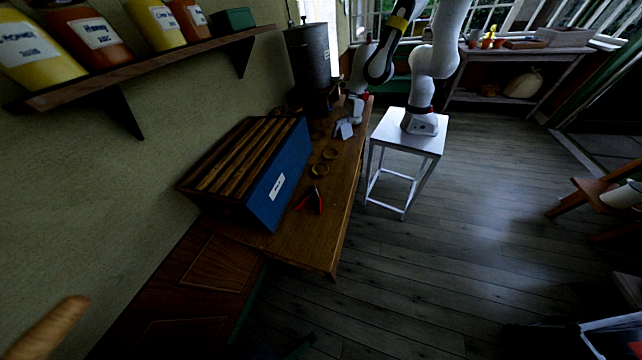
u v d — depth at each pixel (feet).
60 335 0.465
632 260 2.921
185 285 1.997
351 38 7.854
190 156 1.846
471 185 4.714
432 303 3.083
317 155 2.571
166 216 1.693
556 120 5.593
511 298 2.911
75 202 1.081
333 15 5.556
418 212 4.417
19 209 0.874
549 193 4.160
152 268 1.620
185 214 1.892
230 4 1.927
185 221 1.903
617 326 1.556
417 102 2.494
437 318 2.920
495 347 2.533
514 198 4.232
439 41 1.839
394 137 2.824
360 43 7.905
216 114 2.068
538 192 4.231
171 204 1.726
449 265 3.468
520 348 2.386
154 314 1.682
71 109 1.000
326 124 3.157
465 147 5.800
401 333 2.866
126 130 1.286
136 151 1.373
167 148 1.606
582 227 3.480
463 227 3.956
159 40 1.074
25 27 0.600
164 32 1.063
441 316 2.929
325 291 3.514
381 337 2.873
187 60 1.622
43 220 0.960
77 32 0.794
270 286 3.721
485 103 7.643
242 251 2.988
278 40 2.934
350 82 2.186
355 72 2.085
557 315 2.525
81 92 0.716
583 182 3.171
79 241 1.122
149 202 1.526
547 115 5.858
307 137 2.331
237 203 1.310
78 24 0.783
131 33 1.196
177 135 1.675
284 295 3.562
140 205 1.460
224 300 2.697
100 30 0.851
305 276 3.773
